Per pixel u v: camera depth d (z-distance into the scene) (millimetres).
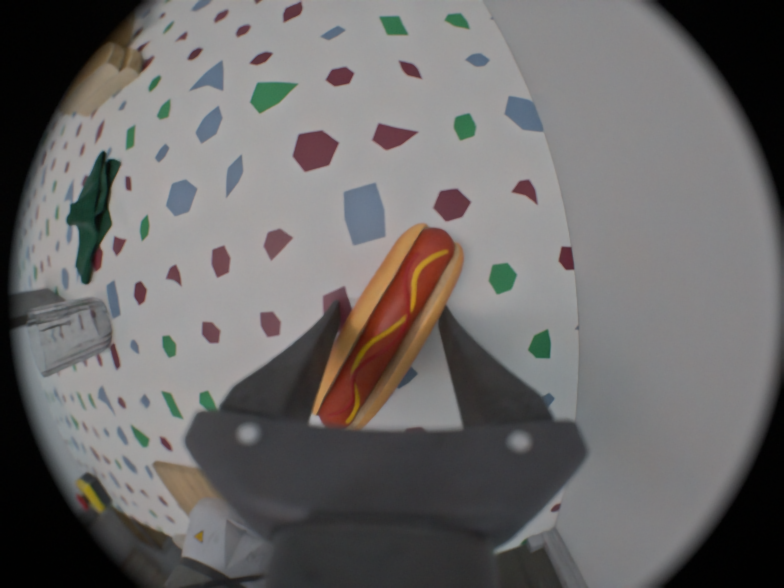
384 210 175
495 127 167
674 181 73
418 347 159
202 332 185
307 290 182
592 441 172
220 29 142
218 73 153
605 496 141
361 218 176
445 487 51
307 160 169
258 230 176
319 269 180
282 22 147
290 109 163
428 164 171
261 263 179
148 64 141
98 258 173
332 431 65
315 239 177
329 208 175
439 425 198
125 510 240
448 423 198
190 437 56
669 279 91
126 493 227
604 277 147
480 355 116
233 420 63
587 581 126
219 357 188
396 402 194
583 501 174
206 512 175
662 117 64
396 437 65
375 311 159
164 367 190
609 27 61
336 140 168
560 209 176
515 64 158
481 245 179
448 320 152
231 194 171
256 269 179
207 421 62
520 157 171
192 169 166
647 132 78
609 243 135
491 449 60
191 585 89
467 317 186
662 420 96
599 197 133
